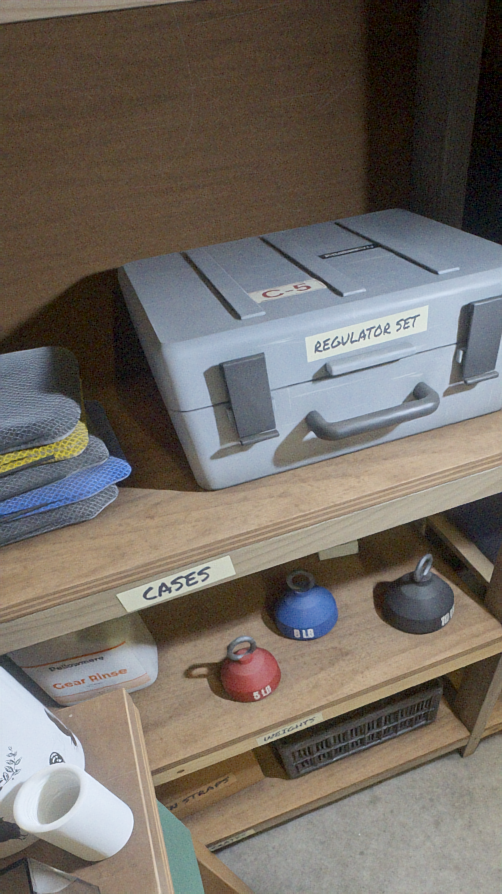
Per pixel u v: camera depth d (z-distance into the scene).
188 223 0.609
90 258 0.600
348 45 0.547
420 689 1.172
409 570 0.946
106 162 0.545
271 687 0.782
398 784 1.235
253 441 0.454
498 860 1.105
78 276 0.608
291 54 0.536
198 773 0.965
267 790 1.107
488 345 0.475
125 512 0.500
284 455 0.502
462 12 0.503
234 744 0.766
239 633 0.883
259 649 0.793
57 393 0.456
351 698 0.794
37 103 0.497
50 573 0.450
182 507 0.497
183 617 0.920
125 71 0.503
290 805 1.080
